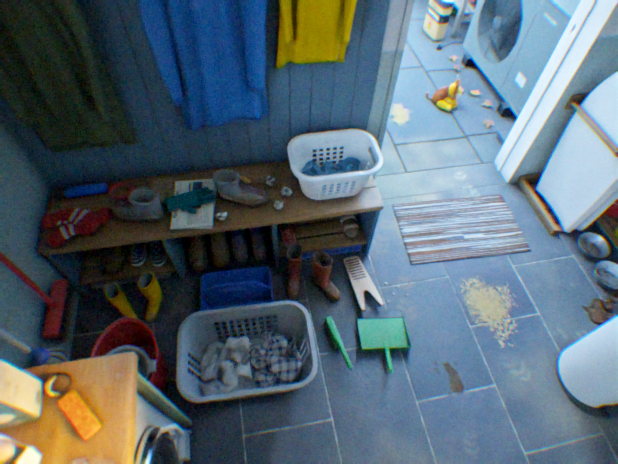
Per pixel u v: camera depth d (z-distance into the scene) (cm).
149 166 195.2
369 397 184.5
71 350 194.0
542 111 224.5
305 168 193.9
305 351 180.8
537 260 230.6
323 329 203.5
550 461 169.9
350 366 185.8
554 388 188.2
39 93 145.5
